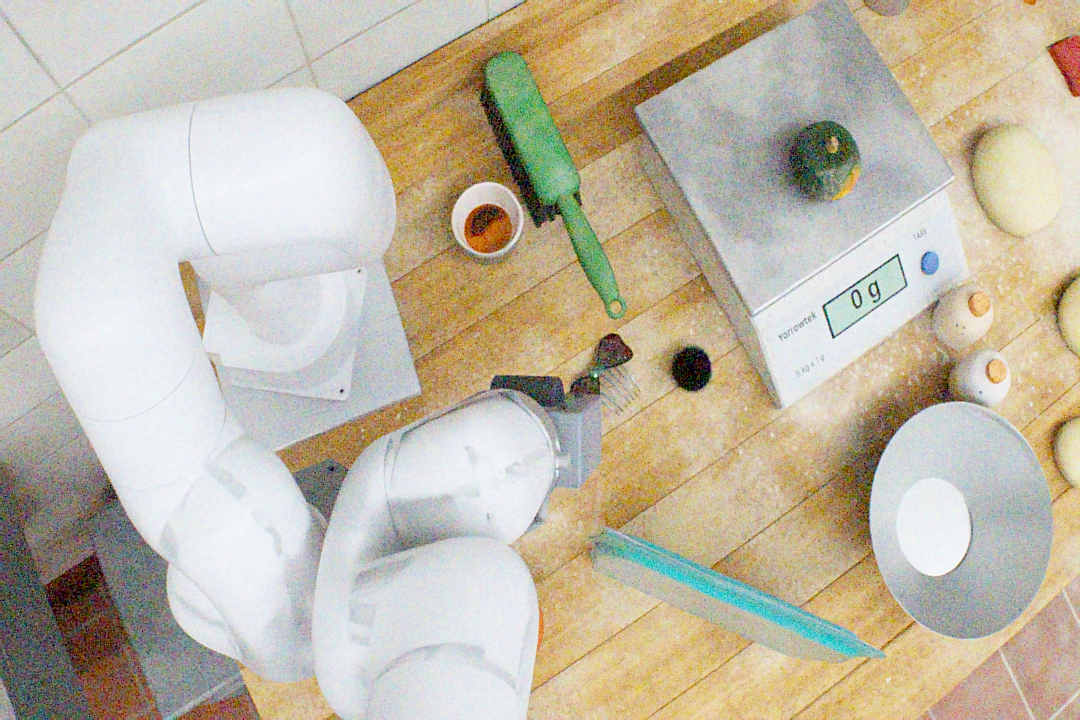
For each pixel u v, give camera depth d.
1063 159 1.023
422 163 0.995
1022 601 0.838
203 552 0.475
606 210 0.988
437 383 0.941
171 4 0.679
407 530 0.518
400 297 0.960
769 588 0.903
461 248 0.923
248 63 0.798
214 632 0.559
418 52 0.946
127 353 0.416
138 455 0.454
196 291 0.955
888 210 0.903
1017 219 0.962
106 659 1.713
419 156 0.996
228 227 0.477
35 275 0.855
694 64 1.032
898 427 0.943
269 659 0.532
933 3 1.065
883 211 0.903
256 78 0.823
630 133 1.009
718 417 0.941
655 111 0.919
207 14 0.714
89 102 0.710
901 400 0.950
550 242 0.978
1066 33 1.066
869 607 0.901
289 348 0.849
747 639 0.891
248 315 0.763
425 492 0.505
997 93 1.040
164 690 1.258
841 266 0.912
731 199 0.900
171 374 0.443
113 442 0.447
